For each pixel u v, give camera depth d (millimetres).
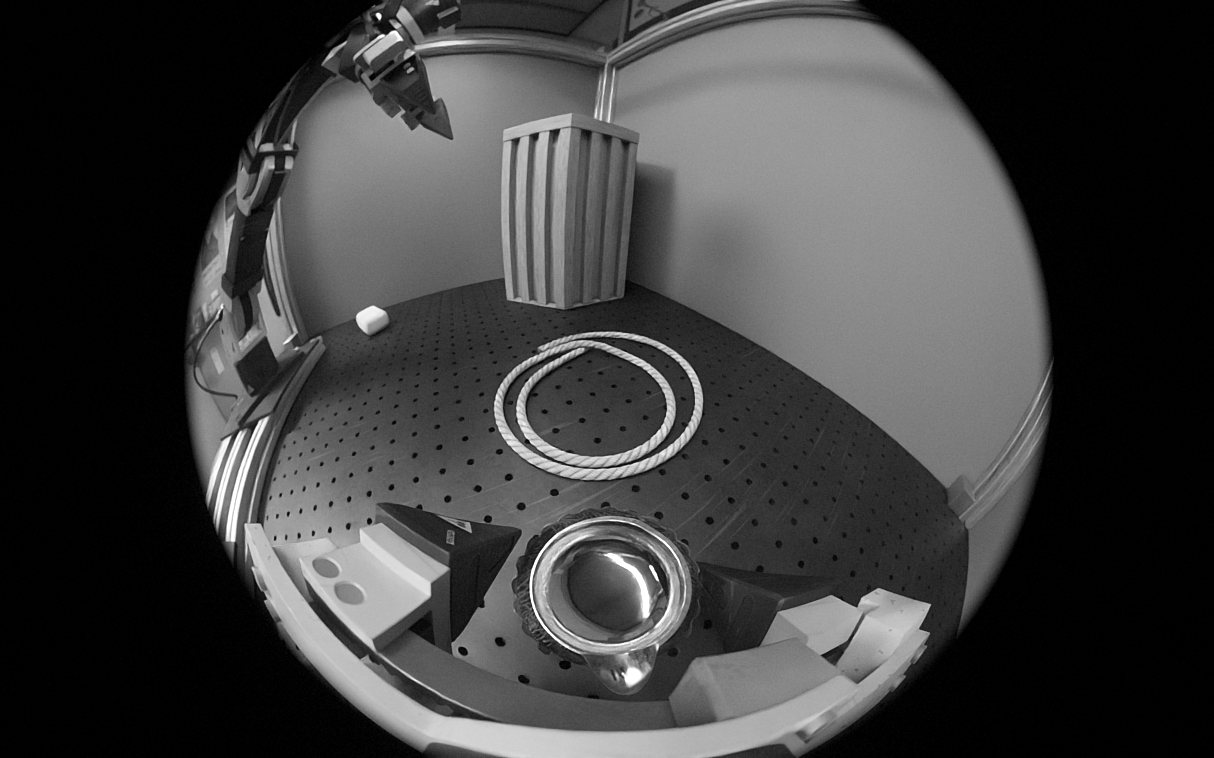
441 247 438
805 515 134
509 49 200
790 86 136
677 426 213
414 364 250
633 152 320
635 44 229
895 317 171
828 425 216
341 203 217
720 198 332
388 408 184
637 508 147
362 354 253
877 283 182
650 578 77
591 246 376
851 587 72
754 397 253
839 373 258
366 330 285
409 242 382
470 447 171
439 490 134
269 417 78
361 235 293
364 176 224
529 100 336
